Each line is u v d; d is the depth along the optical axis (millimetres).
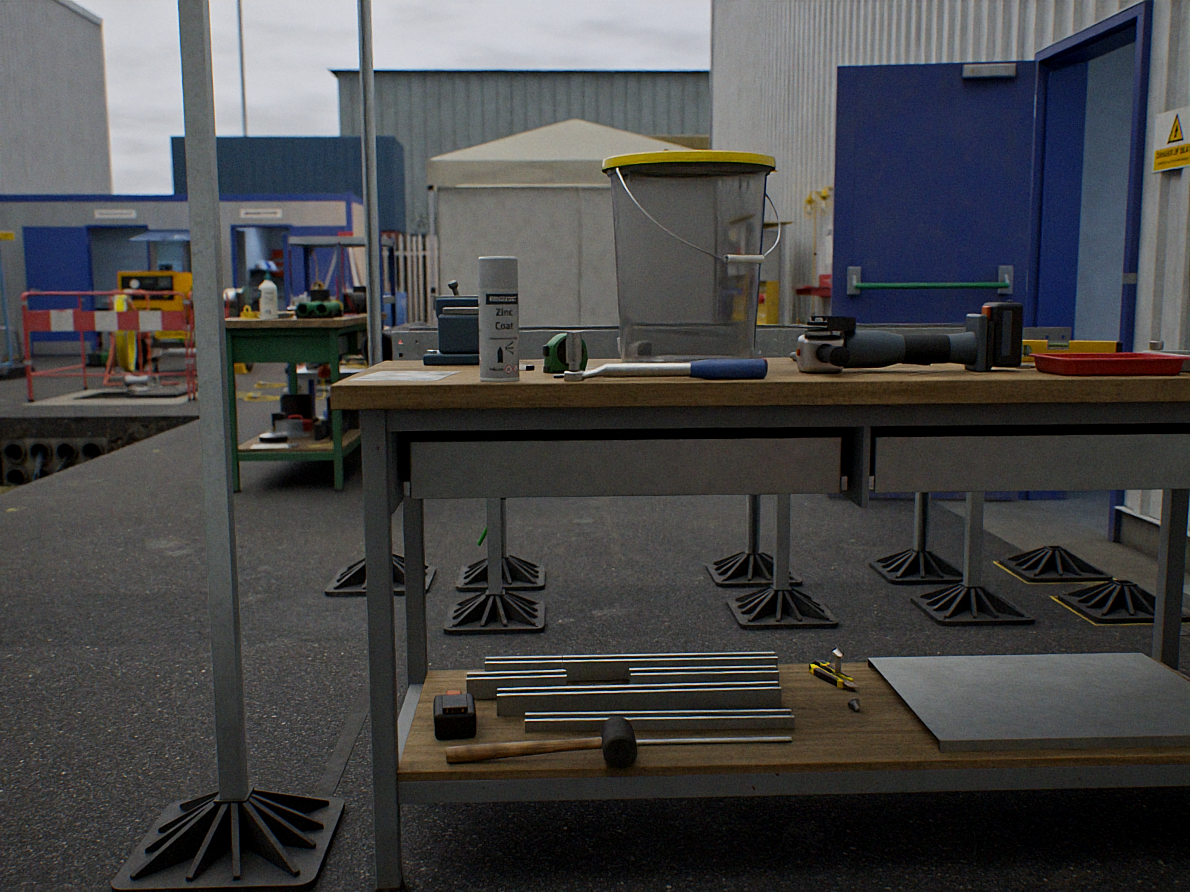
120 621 3636
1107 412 1928
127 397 11128
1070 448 2001
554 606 3780
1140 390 1879
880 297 5510
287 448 5962
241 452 5951
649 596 3896
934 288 5394
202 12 1933
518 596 3687
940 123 5367
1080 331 5760
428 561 4407
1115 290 5739
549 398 1842
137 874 2011
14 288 18591
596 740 2005
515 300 1866
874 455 1990
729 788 1993
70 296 18520
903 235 5457
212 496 2046
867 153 5427
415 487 1963
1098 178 5659
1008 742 2039
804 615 3598
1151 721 2116
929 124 5374
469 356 2273
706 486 1984
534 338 3539
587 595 3913
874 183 5441
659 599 3858
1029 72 5288
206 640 3434
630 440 1967
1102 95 5604
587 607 3766
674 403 1851
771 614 3616
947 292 5468
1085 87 5349
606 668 2415
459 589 3973
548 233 11814
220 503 2048
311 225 18646
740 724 2147
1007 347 2003
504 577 4049
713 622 3590
